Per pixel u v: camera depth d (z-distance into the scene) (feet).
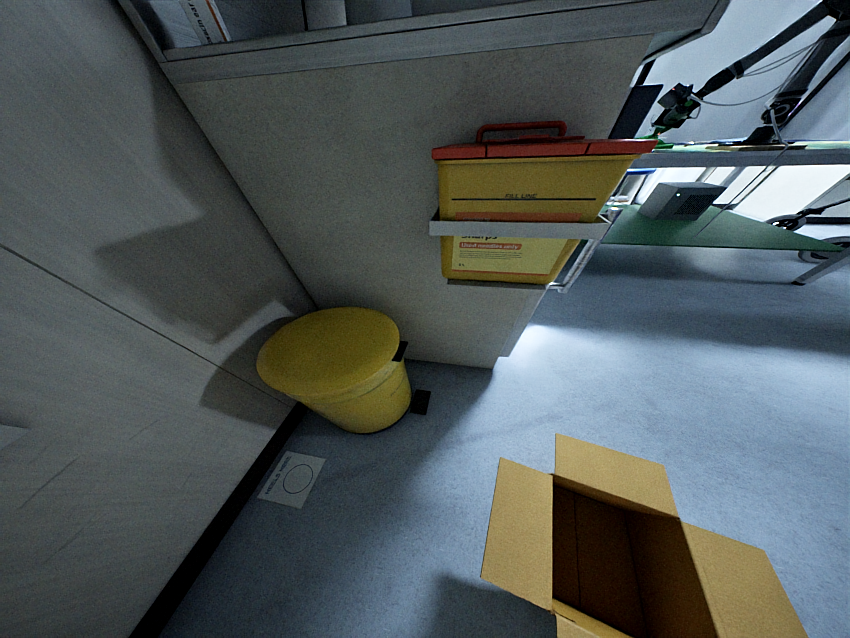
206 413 1.402
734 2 3.690
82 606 1.002
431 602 1.361
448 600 1.364
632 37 0.721
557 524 1.600
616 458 1.492
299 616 1.337
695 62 4.212
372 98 0.945
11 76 0.695
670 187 4.633
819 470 1.810
